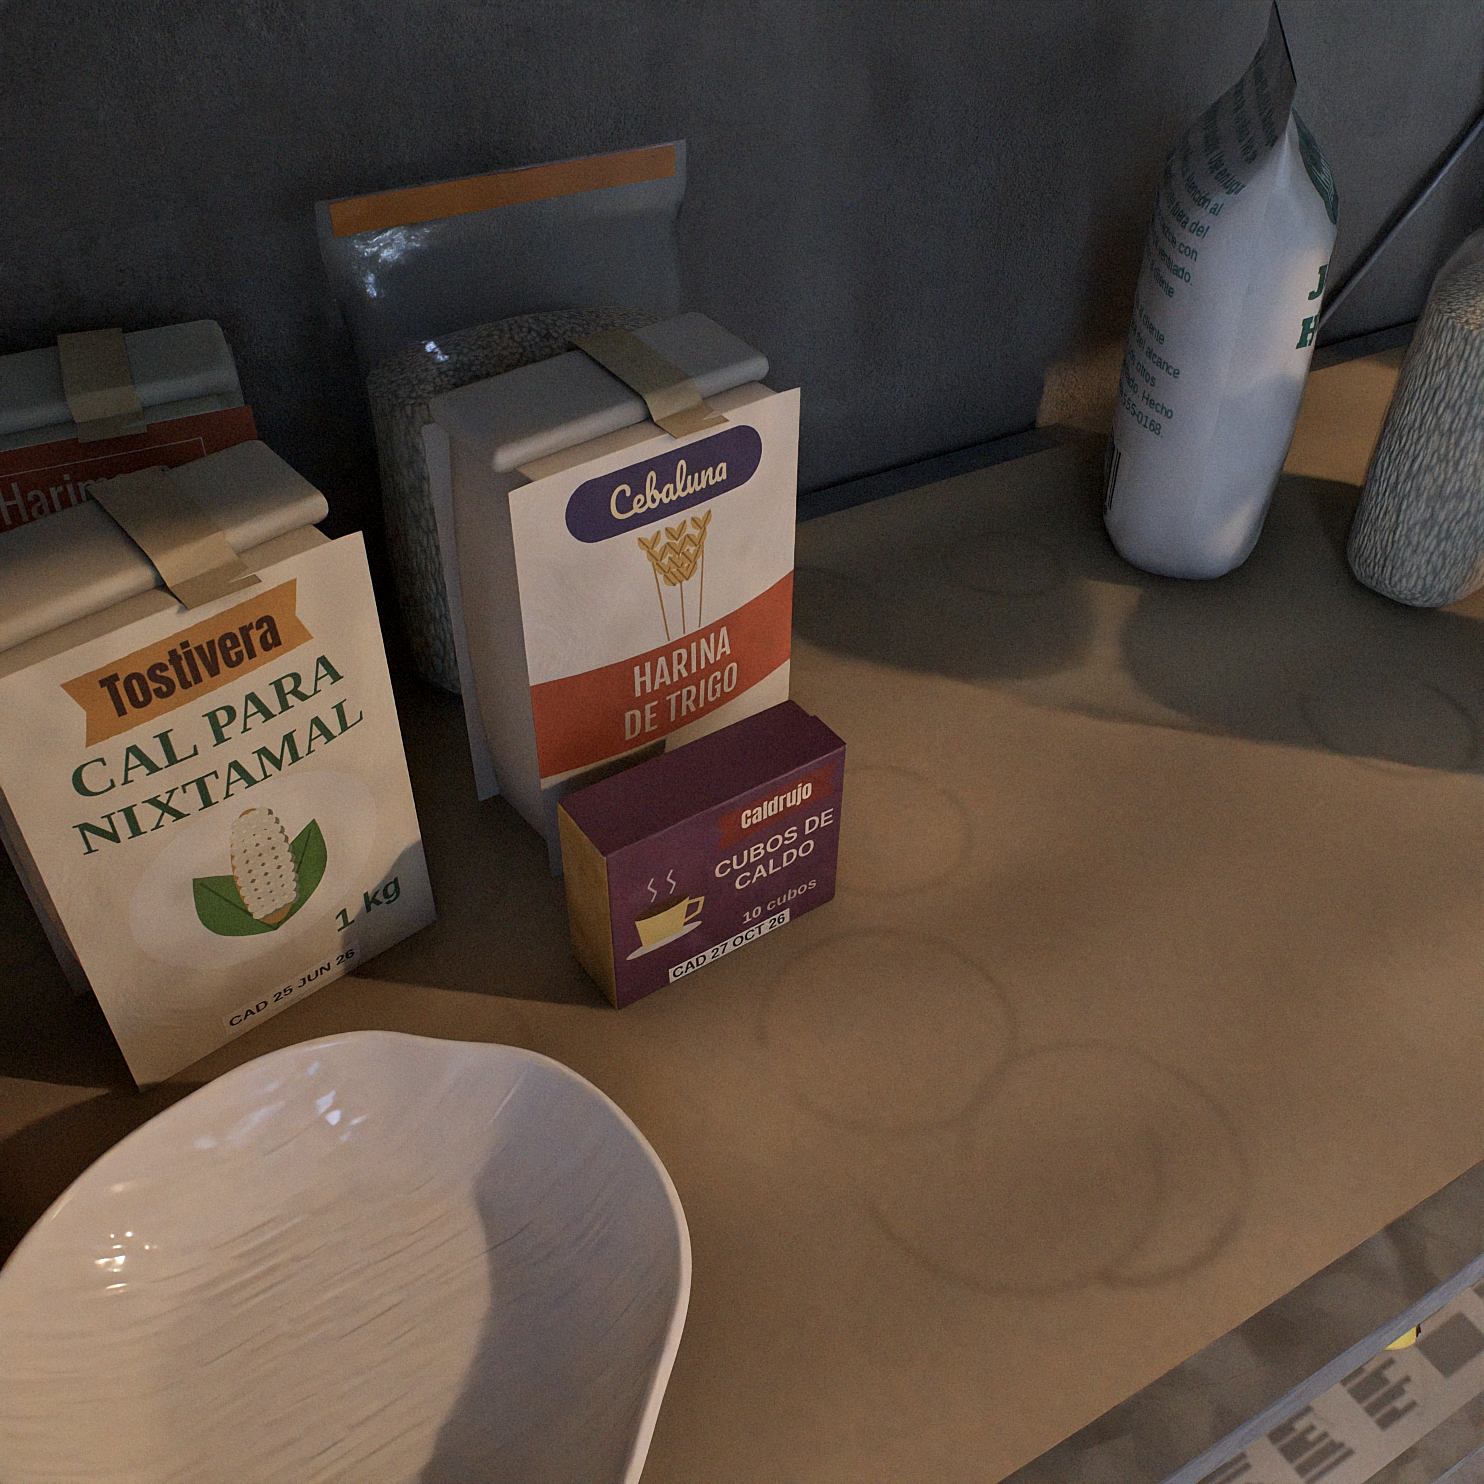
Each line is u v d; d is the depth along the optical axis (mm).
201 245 487
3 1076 420
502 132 518
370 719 403
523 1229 372
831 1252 378
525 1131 380
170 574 348
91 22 430
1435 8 725
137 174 463
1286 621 609
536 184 469
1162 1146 404
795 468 456
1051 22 611
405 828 437
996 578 633
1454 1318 795
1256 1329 362
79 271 471
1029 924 471
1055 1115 413
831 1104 415
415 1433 331
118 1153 356
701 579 444
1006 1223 385
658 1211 349
